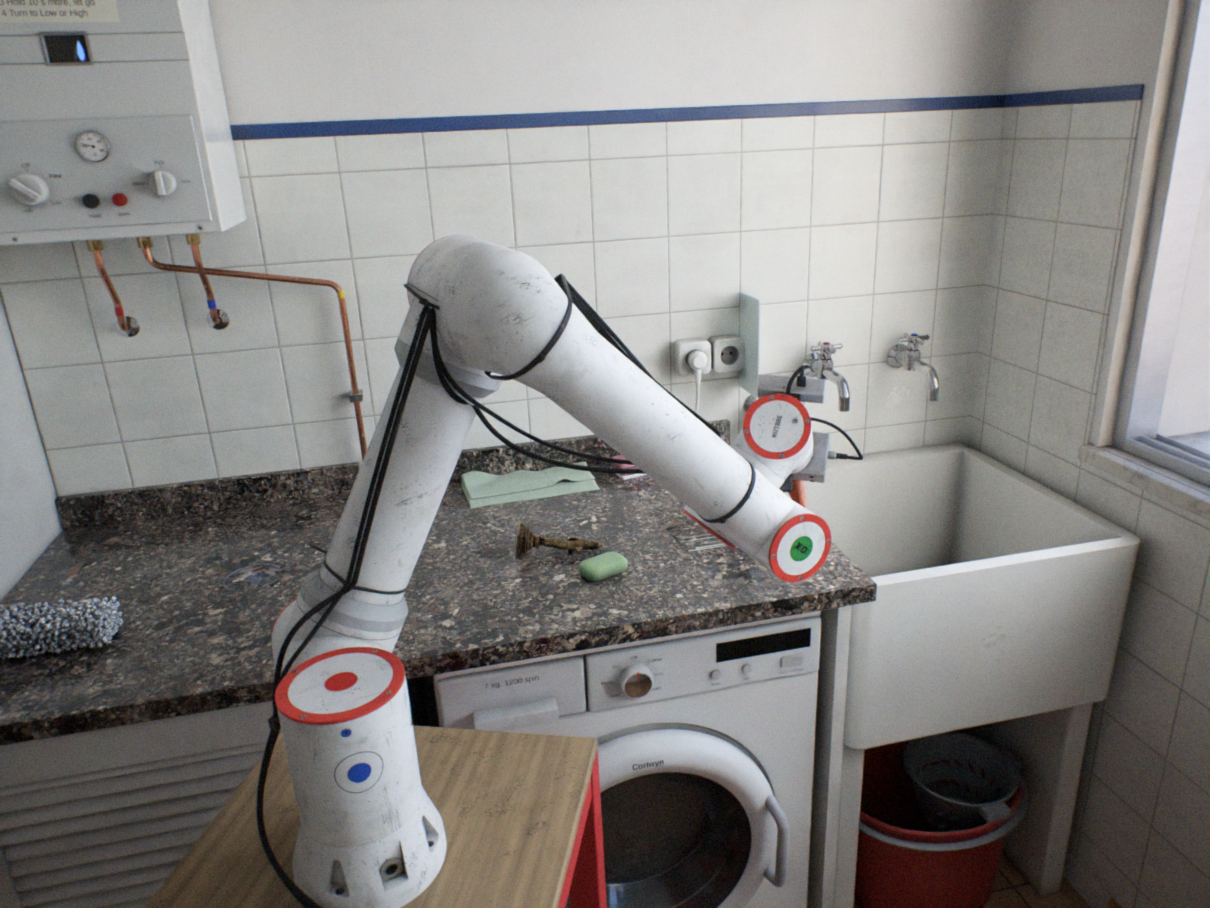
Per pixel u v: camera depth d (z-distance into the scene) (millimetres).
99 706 1075
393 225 1565
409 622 1232
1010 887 1835
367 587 887
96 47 1185
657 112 1602
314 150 1496
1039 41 1644
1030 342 1758
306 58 1452
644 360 1759
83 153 1219
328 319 1593
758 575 1319
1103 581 1504
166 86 1219
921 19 1664
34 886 1154
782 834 1348
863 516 1938
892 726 1506
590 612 1237
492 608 1259
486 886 835
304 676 812
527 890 829
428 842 860
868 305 1832
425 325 789
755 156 1674
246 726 1145
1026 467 1815
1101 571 1495
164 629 1242
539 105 1559
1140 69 1430
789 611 1260
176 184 1258
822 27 1627
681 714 1339
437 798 950
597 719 1306
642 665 1281
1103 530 1557
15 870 1142
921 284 1844
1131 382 1561
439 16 1476
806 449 1035
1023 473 1826
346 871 797
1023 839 1840
